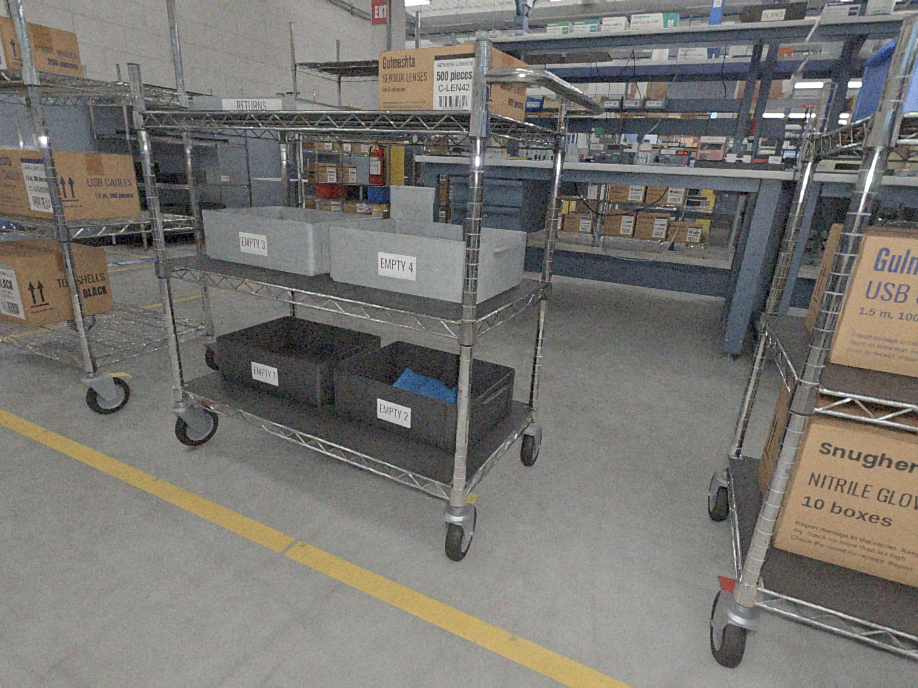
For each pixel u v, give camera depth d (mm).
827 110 948
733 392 2082
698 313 3310
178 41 1623
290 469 1401
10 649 859
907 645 959
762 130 2936
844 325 772
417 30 2727
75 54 1575
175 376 1384
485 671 865
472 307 897
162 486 1299
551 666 880
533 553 1140
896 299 736
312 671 849
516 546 1159
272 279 1152
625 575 1091
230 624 927
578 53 3347
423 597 1007
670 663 898
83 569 1030
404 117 946
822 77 3004
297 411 1297
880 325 753
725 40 2541
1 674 817
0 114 3716
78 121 4169
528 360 2315
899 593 813
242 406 1308
